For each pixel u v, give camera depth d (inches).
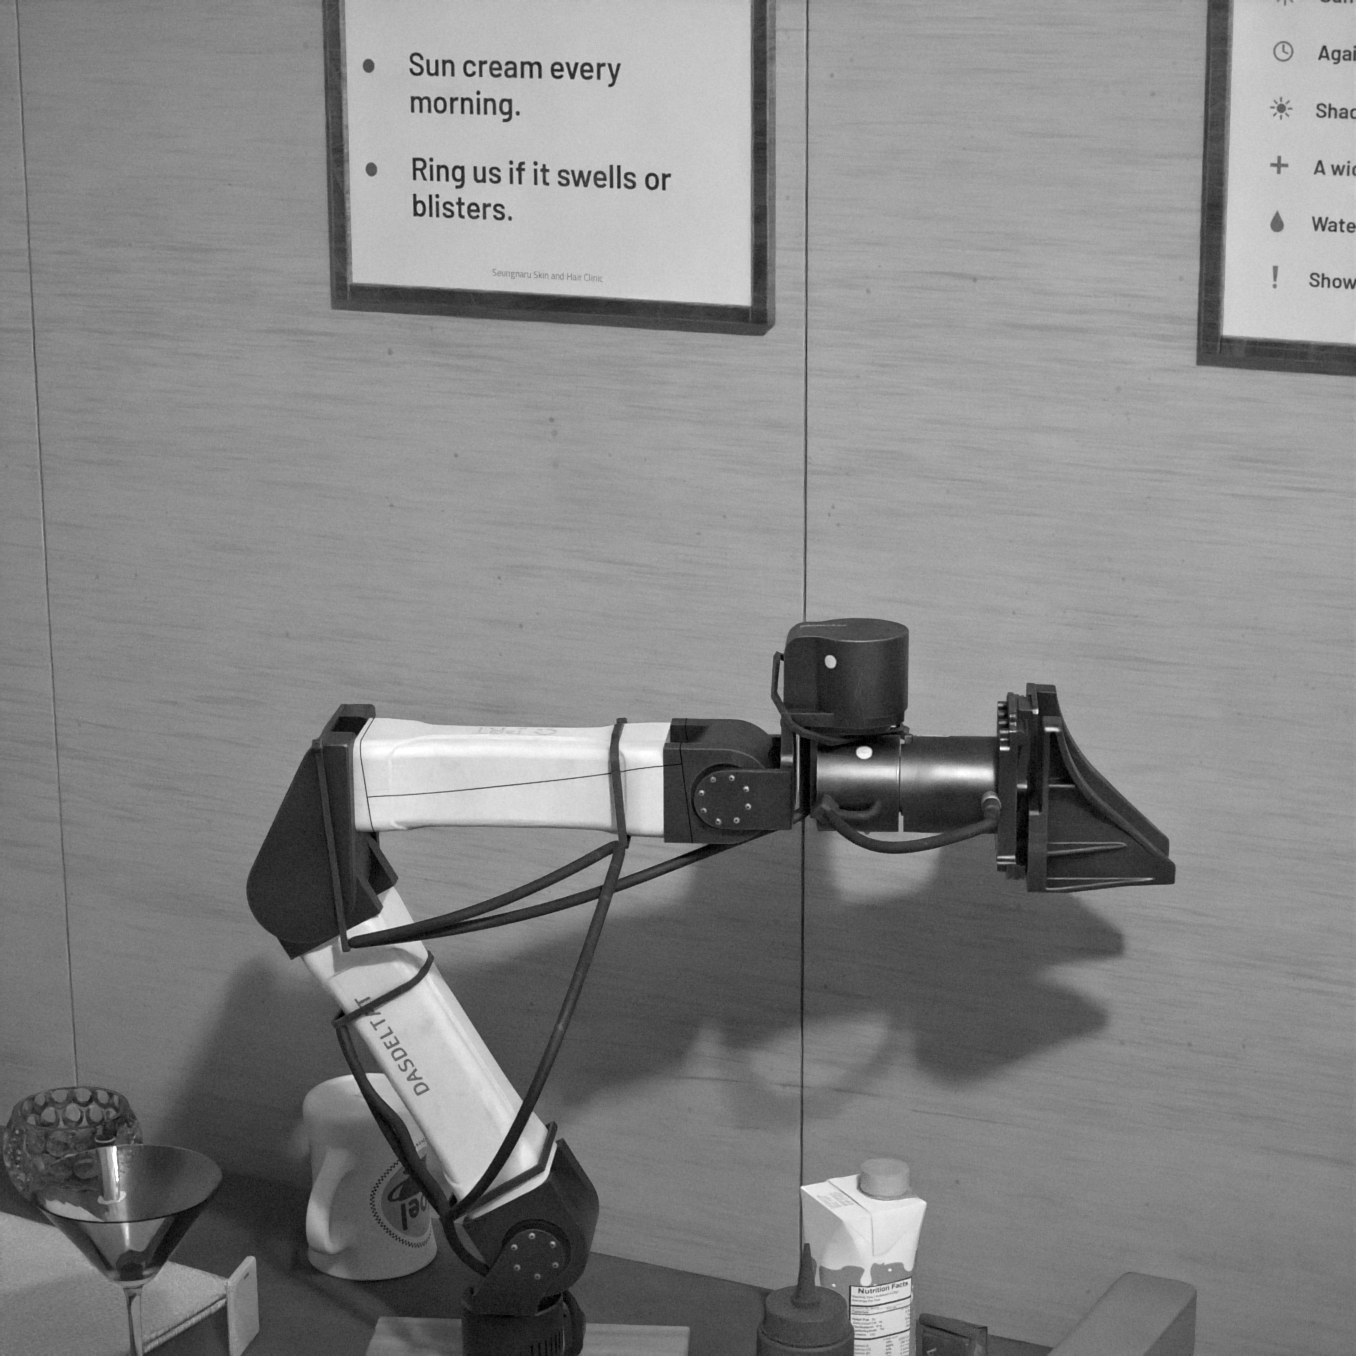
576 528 80.84
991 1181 79.79
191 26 82.61
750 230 76.34
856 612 77.77
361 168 80.94
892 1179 74.65
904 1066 80.16
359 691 85.13
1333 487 71.49
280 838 70.25
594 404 79.75
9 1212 86.88
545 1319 73.81
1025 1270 79.95
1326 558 71.96
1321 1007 74.59
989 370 74.66
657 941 82.66
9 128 86.09
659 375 78.71
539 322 79.92
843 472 77.03
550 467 80.77
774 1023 81.62
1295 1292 76.64
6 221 86.88
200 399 85.28
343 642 85.00
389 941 70.53
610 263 78.30
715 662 79.91
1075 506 74.48
